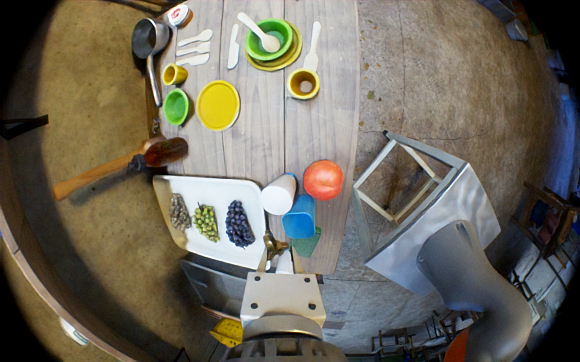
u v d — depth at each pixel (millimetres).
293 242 448
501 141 738
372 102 969
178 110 395
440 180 787
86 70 177
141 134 440
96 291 233
